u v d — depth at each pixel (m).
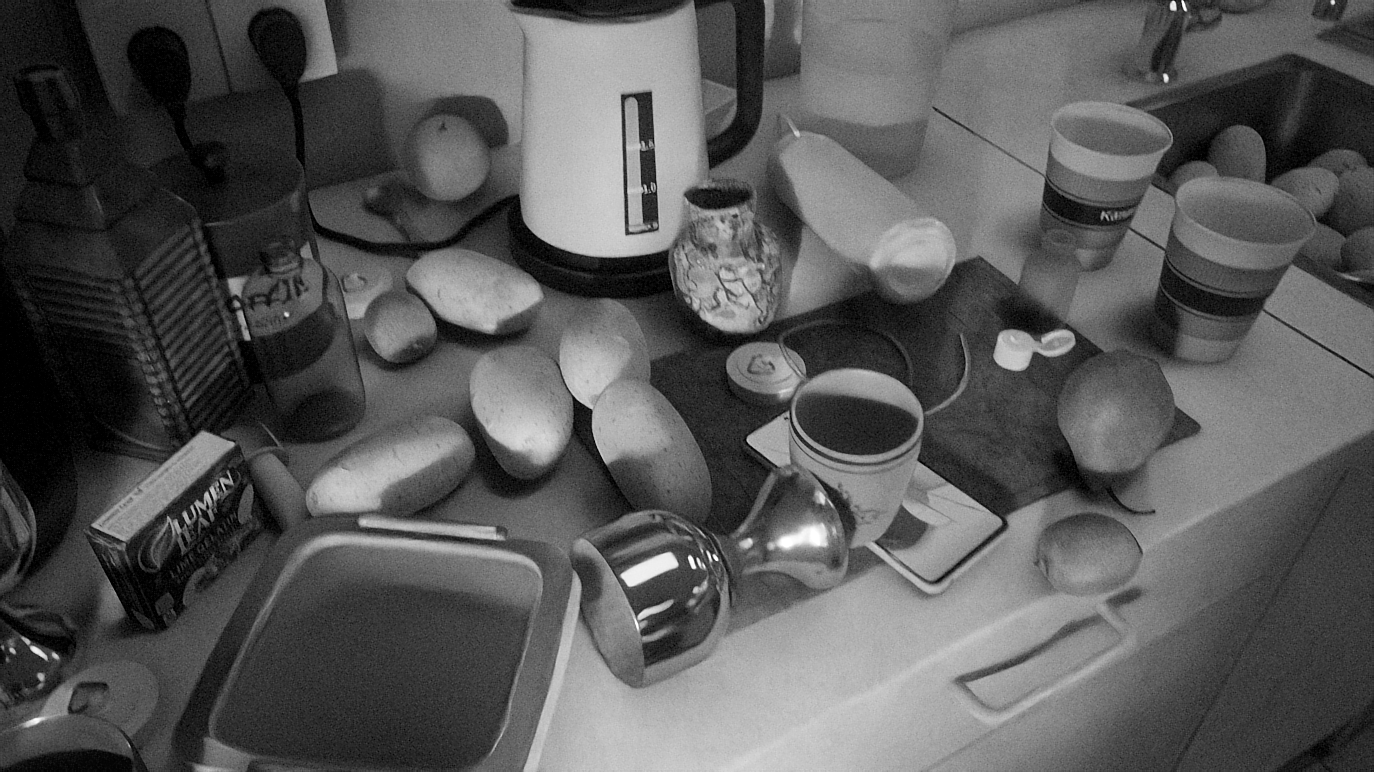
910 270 0.771
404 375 0.769
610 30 0.735
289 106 0.913
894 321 0.821
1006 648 0.636
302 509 0.636
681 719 0.561
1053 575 0.612
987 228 0.932
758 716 0.564
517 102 1.019
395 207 0.921
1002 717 0.662
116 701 0.546
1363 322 0.837
